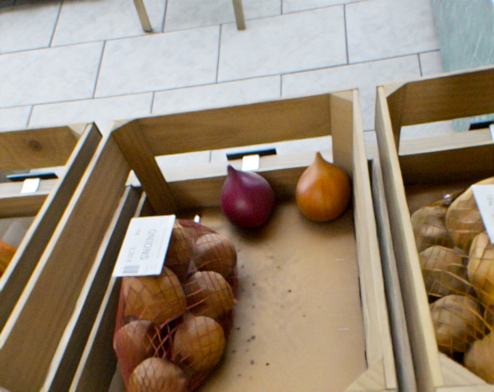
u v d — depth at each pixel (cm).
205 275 36.1
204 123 41.0
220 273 40.0
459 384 20.2
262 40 160.8
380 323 22.9
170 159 144.3
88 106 159.9
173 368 31.5
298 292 40.6
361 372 34.6
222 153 142.3
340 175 41.9
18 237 50.0
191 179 46.9
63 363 34.6
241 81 154.1
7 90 169.2
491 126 45.3
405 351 30.3
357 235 40.5
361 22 157.0
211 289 35.9
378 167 43.3
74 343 36.2
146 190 46.0
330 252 43.2
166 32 170.6
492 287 28.6
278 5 167.2
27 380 27.6
